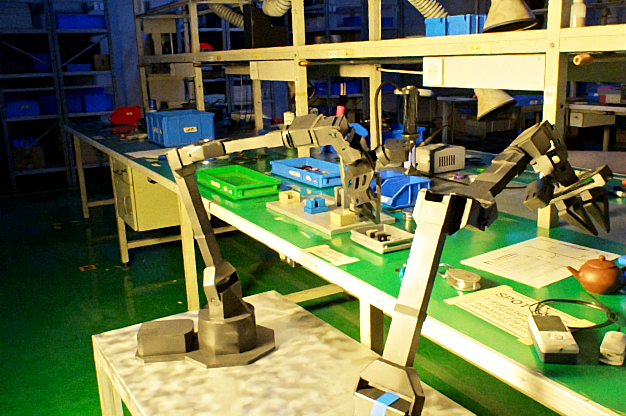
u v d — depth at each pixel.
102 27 6.705
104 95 6.833
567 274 1.318
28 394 2.485
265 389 1.194
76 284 3.708
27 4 7.299
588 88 9.264
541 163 1.127
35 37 7.263
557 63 1.557
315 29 8.211
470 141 5.501
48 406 2.393
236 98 7.583
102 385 1.451
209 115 3.548
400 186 2.033
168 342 1.322
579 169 2.455
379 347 1.443
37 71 6.490
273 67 2.952
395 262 1.436
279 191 2.185
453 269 1.311
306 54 2.663
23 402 2.427
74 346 2.894
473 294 1.229
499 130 5.584
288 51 2.802
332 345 1.366
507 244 1.541
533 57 1.617
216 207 2.041
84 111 6.872
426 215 0.915
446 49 1.903
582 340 1.023
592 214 1.117
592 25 9.050
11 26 6.277
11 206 5.833
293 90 3.867
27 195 6.304
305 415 1.103
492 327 1.082
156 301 3.404
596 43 1.457
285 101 9.200
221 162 2.910
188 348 1.336
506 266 1.379
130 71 8.022
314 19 8.473
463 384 2.450
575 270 1.221
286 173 2.473
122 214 3.713
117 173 3.516
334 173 2.271
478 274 1.341
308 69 3.520
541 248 1.495
